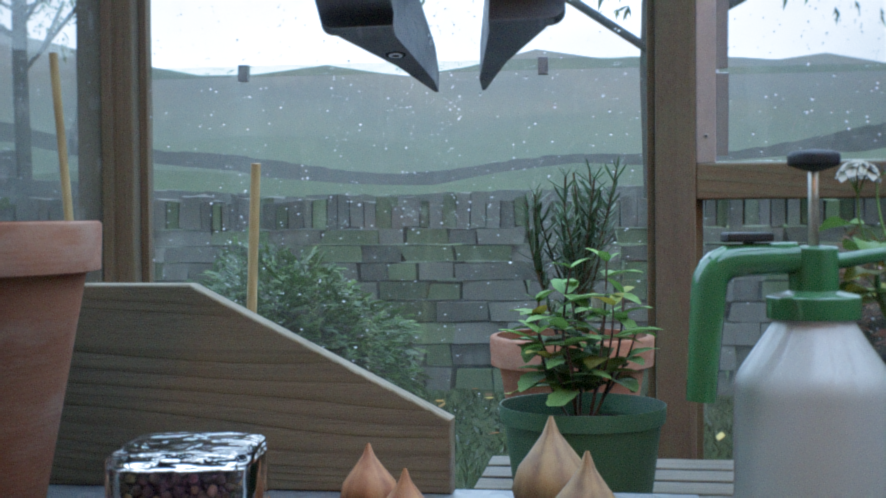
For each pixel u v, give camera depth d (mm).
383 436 853
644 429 951
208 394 870
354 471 770
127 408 878
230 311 866
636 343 1192
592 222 1211
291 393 861
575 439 941
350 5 481
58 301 701
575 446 942
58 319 704
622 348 1181
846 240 1312
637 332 992
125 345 877
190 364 871
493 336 1240
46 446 719
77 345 882
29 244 665
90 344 881
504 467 1341
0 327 667
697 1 1403
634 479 957
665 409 979
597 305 1208
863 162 1204
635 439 951
